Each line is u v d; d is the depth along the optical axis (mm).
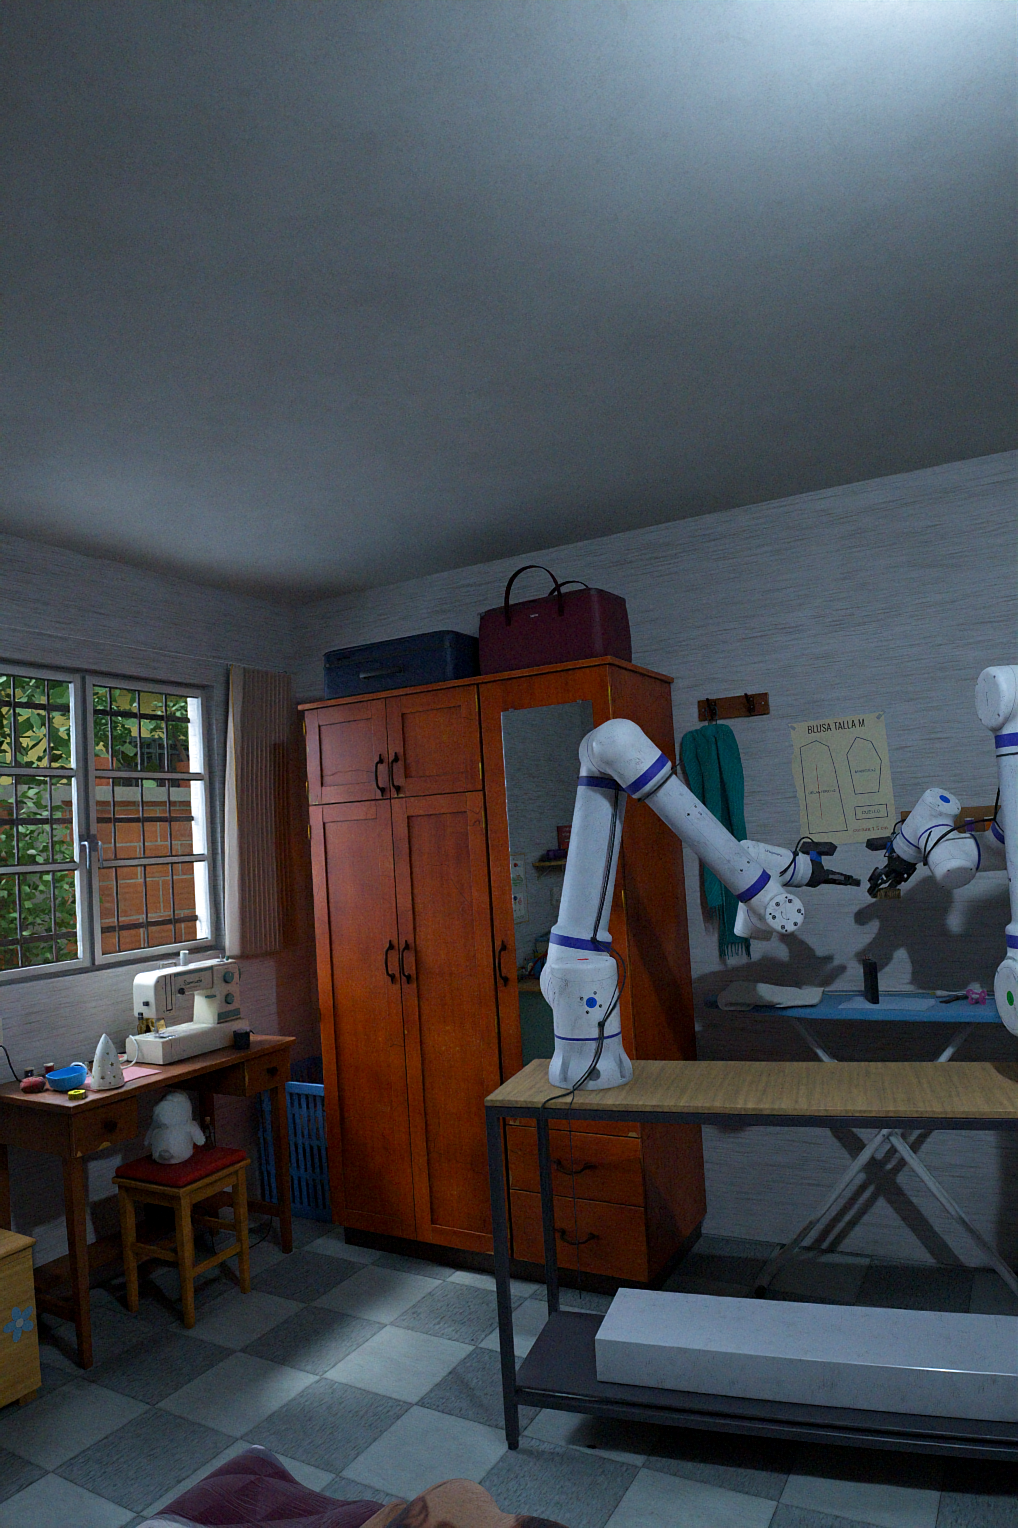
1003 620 2786
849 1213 2944
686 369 2188
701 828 2295
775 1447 2013
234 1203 2935
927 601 2894
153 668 3458
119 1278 3052
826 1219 2977
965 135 1428
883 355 2159
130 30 1148
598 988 2186
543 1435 2120
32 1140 2591
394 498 2920
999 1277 2680
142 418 2253
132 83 1236
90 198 1461
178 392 2138
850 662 3003
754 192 1558
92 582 3253
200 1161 2867
